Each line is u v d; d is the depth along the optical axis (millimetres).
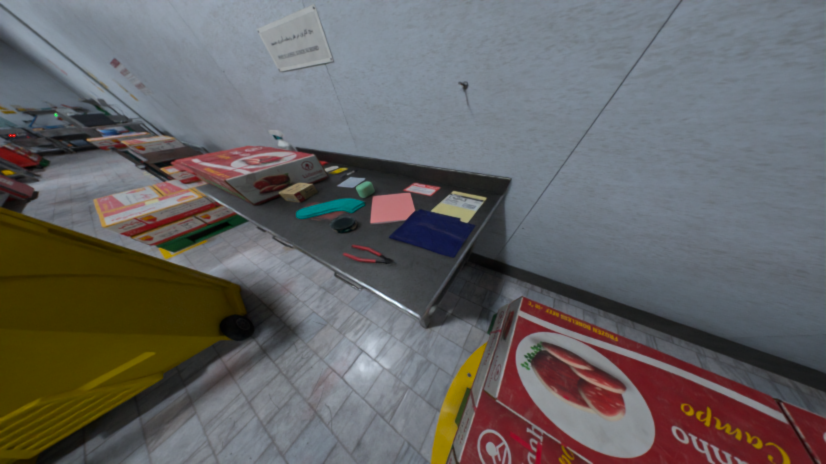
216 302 1018
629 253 686
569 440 408
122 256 762
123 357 639
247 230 1845
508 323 676
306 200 792
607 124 453
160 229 1489
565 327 596
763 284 549
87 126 2727
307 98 898
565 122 489
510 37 422
